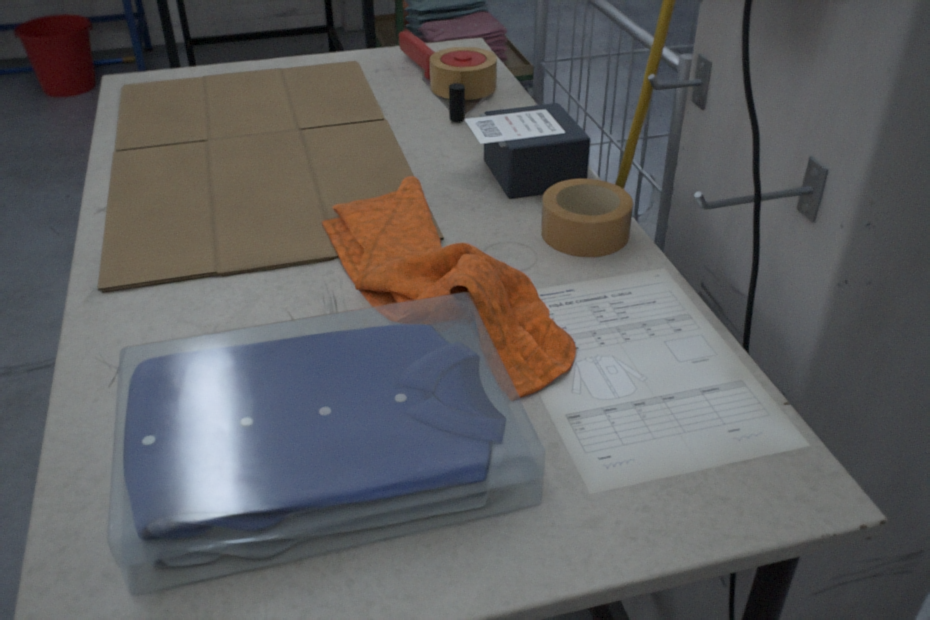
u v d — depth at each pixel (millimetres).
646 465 769
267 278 1010
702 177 1092
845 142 820
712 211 1081
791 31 872
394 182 1179
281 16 4202
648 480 755
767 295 991
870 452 1061
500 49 3339
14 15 3900
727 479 756
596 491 745
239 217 1107
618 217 1019
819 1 824
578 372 871
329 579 676
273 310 959
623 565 685
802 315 932
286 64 1551
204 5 4084
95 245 1071
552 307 959
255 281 1005
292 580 676
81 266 1033
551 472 764
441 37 3268
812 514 724
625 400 837
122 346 911
